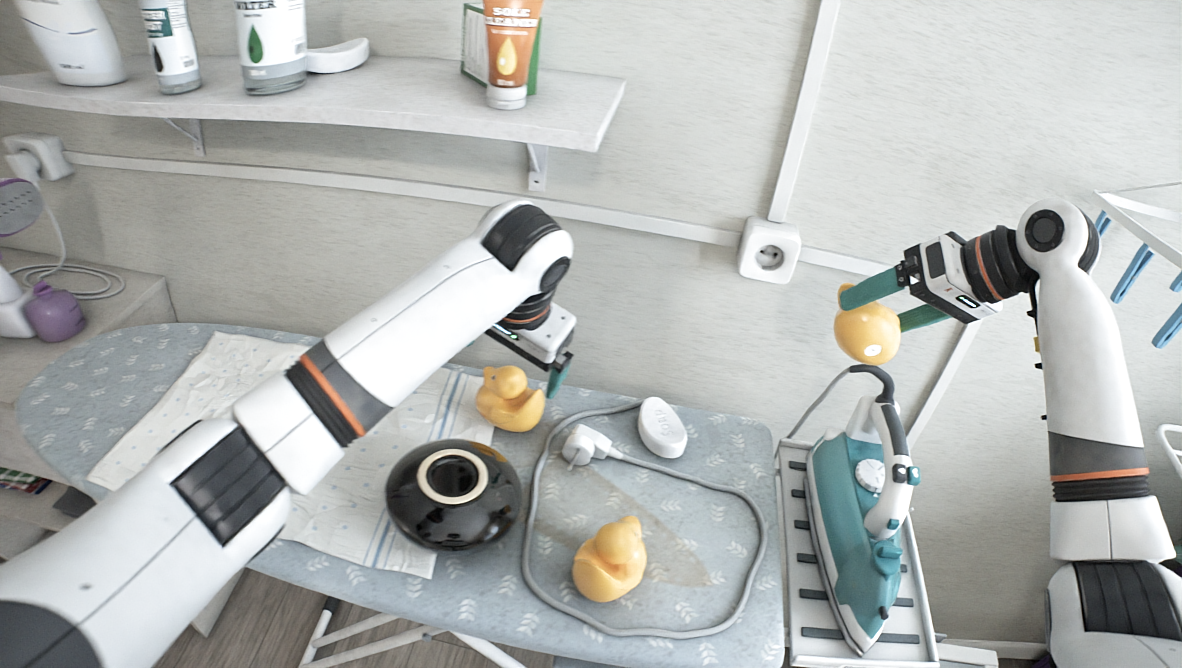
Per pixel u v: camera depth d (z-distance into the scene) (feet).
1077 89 2.013
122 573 0.760
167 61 1.798
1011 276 1.488
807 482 2.545
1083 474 1.220
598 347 3.221
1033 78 2.030
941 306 1.735
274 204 2.940
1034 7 1.871
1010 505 3.550
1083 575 1.152
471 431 2.515
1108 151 2.132
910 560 2.077
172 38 1.766
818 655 1.941
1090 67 1.953
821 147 2.409
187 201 2.991
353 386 1.326
